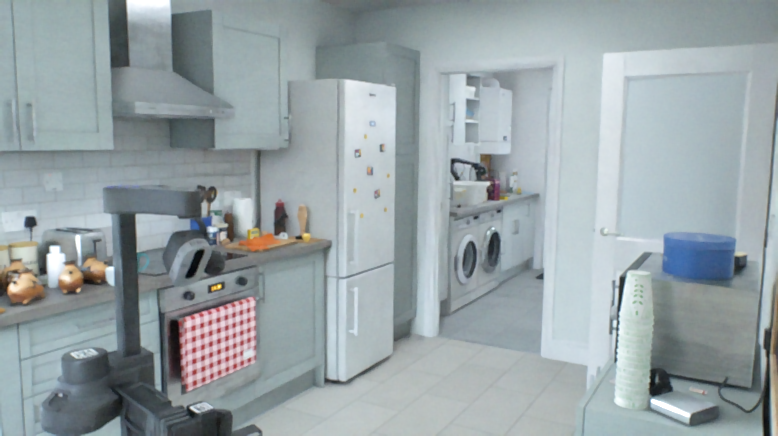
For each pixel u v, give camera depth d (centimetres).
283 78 373.3
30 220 278.5
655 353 177.8
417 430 333.1
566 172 426.9
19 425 224.8
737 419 151.2
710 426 147.3
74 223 300.2
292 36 430.3
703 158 332.7
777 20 359.8
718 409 151.9
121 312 129.4
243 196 398.6
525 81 737.7
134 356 130.8
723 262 175.4
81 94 263.8
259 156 410.1
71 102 260.2
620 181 355.0
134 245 129.6
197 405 115.2
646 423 150.3
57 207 292.2
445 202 533.4
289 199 394.4
